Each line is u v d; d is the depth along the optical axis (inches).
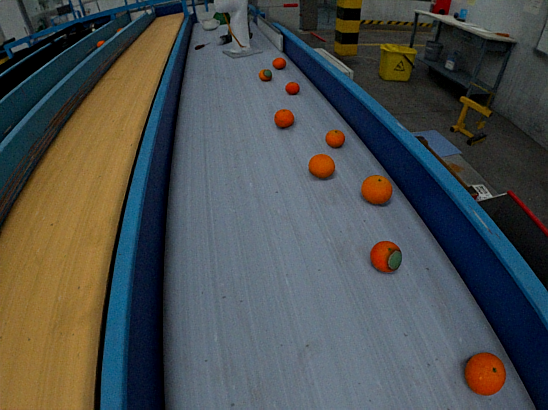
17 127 19.77
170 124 32.01
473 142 92.90
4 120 27.44
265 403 13.18
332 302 17.22
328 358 14.77
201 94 40.59
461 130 100.29
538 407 10.80
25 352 10.40
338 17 156.42
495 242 14.42
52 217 16.97
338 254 19.77
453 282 17.47
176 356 15.03
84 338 11.20
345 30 156.33
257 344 15.54
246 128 32.45
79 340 11.11
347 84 30.53
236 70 47.53
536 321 11.51
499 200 19.95
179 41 50.77
